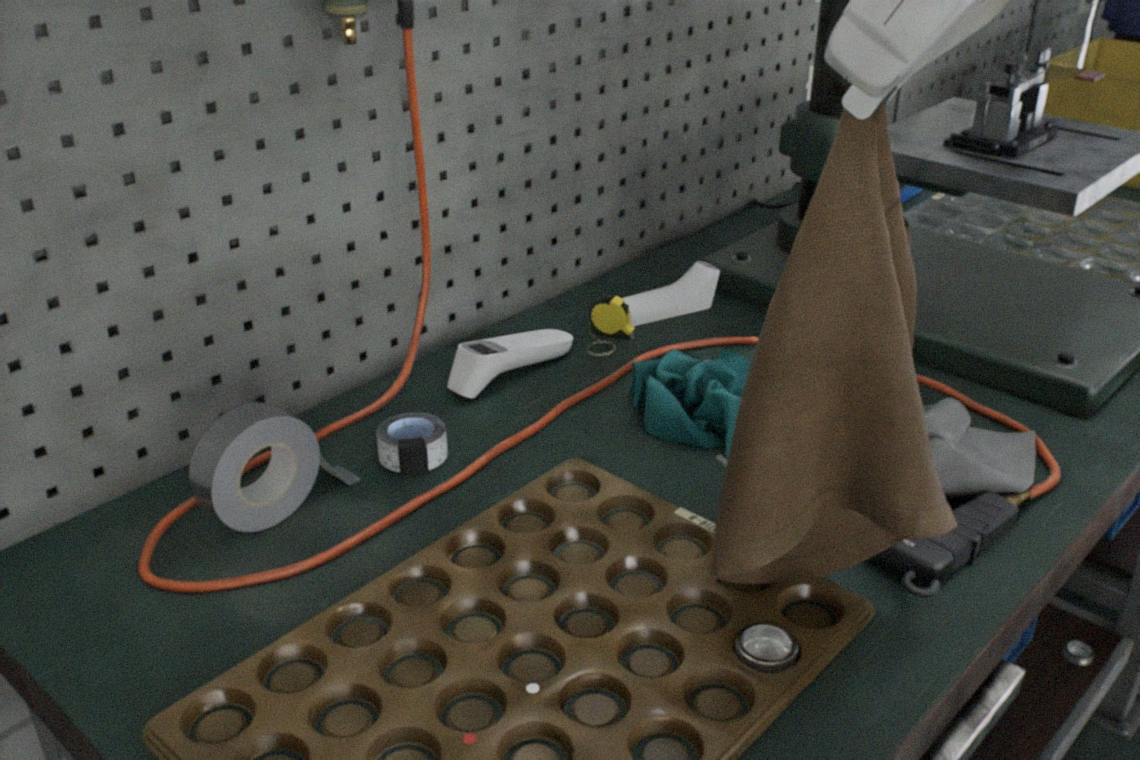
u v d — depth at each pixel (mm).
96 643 745
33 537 848
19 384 800
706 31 1264
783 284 670
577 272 1240
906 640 743
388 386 1051
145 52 785
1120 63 1667
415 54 965
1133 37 1812
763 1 1327
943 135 1081
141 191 819
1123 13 1797
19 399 804
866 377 677
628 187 1256
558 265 1211
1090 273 1184
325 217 953
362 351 1039
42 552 832
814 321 668
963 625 756
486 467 929
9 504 826
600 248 1256
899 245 660
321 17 882
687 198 1351
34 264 778
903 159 1033
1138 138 1068
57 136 759
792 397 686
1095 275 1180
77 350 825
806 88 1469
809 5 1405
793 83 1440
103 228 807
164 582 789
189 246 864
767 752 660
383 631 754
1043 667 1582
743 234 1383
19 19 715
